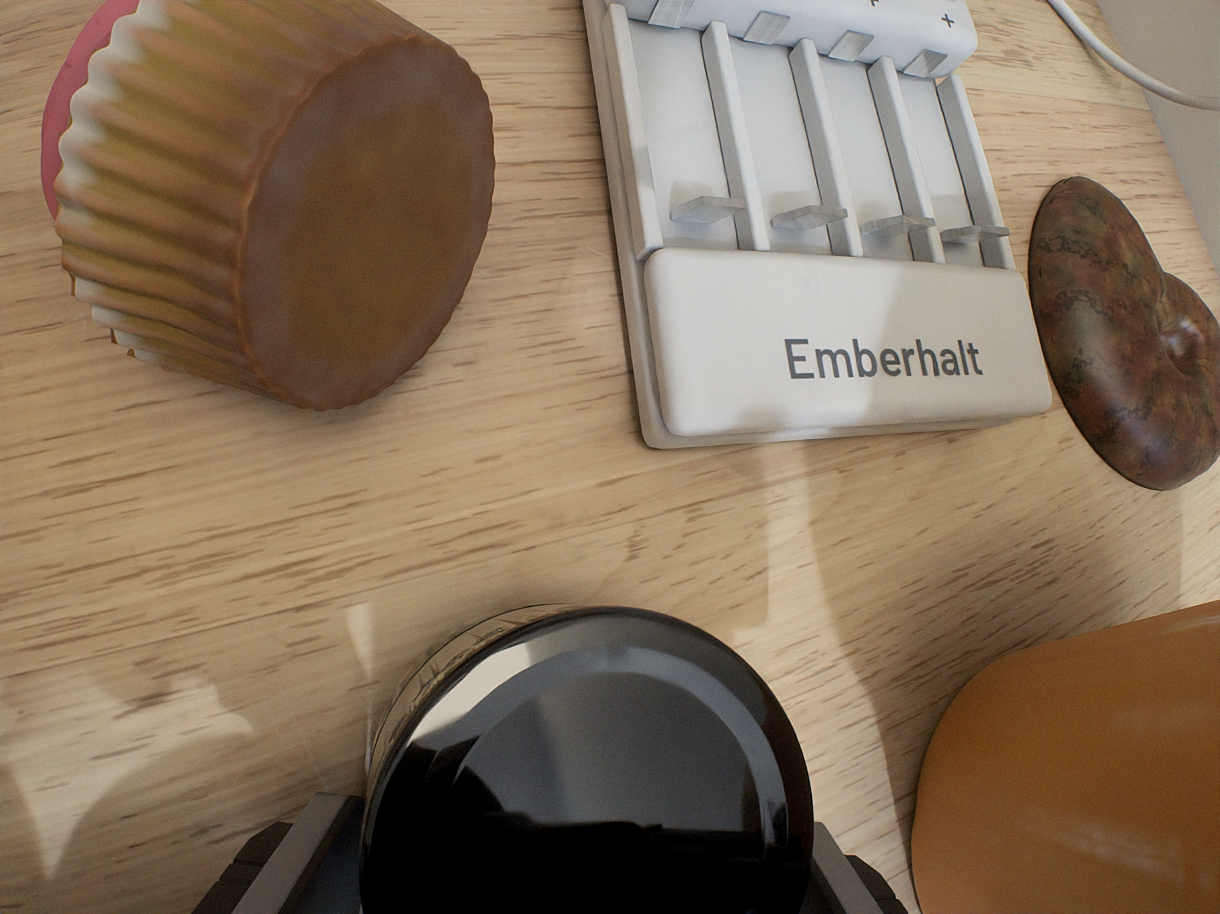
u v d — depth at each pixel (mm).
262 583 118
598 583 138
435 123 91
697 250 132
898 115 162
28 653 104
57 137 74
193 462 118
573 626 85
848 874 89
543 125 153
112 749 105
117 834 103
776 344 133
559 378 143
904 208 164
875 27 155
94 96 68
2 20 116
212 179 70
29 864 97
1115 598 186
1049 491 184
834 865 91
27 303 112
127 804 105
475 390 137
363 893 72
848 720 151
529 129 152
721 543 148
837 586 156
